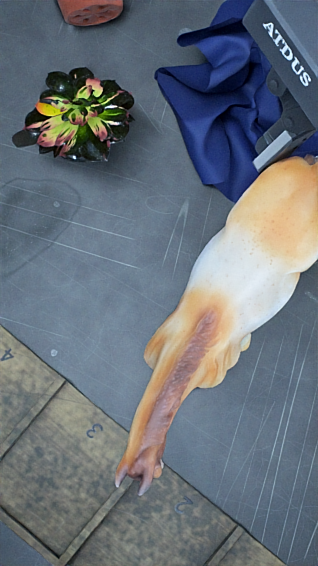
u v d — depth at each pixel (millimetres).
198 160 830
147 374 834
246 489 824
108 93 803
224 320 592
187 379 580
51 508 810
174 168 858
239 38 820
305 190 587
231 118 850
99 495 812
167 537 809
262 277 589
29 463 814
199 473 825
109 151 781
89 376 833
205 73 861
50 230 848
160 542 809
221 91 849
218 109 834
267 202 585
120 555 806
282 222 582
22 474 813
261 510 822
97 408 822
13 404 820
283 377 837
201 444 828
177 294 844
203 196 855
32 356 826
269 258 584
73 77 812
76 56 869
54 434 818
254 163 606
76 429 819
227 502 822
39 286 842
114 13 847
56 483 813
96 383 832
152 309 842
